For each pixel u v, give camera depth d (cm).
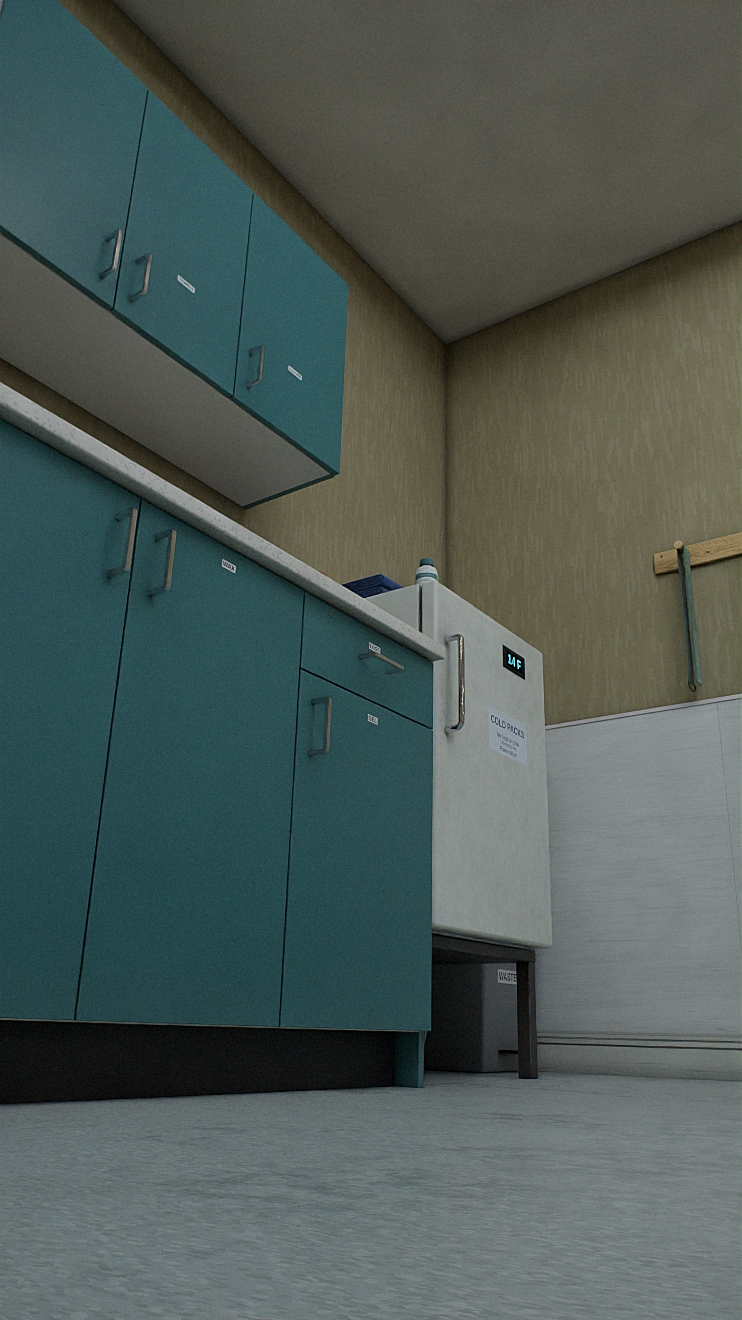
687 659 283.6
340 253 338.1
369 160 310.6
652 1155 89.0
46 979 121.8
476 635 240.2
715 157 305.5
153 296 205.5
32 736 126.9
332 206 328.6
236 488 259.4
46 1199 58.5
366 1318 36.5
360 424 327.8
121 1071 137.1
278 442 238.4
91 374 215.1
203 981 143.1
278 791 164.7
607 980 276.3
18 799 123.4
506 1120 121.0
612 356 343.2
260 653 167.5
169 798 144.3
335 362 259.9
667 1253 48.8
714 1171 79.2
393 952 182.9
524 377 364.1
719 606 291.7
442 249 345.5
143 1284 40.2
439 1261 45.9
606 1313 37.9
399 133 300.8
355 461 320.8
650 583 307.5
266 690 167.0
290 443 239.3
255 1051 159.1
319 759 175.4
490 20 265.8
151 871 139.0
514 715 249.2
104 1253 45.4
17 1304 36.7
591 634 314.3
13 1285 39.3
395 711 199.0
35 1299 37.5
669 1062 259.1
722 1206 62.8
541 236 338.5
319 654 181.3
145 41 271.5
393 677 200.6
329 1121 113.4
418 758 202.7
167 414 228.6
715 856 269.3
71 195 191.2
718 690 284.0
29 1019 120.9
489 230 336.6
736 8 260.3
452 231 337.5
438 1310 37.8
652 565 309.0
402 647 205.6
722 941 261.3
